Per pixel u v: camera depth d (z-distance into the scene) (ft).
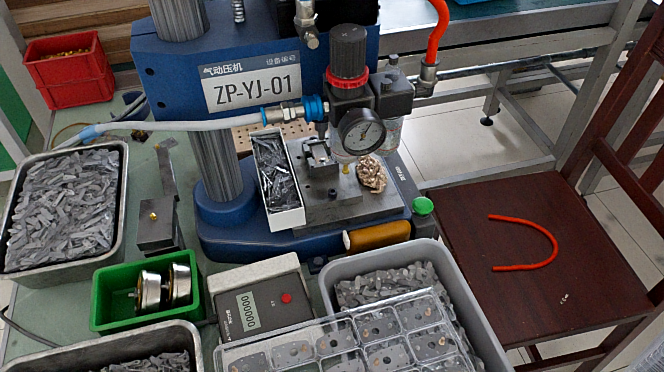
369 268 1.989
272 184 2.032
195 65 1.443
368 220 2.077
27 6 2.871
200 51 1.418
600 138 3.489
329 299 1.825
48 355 1.644
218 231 2.055
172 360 1.743
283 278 1.922
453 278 1.898
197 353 1.644
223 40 1.459
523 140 6.347
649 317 3.165
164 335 1.745
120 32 3.155
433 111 6.798
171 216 2.040
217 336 1.910
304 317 1.802
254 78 1.532
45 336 1.912
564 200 3.671
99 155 2.365
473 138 6.386
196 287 1.846
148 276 1.857
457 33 3.716
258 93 1.578
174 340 1.776
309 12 1.320
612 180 5.816
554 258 3.277
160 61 1.439
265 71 1.524
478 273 3.230
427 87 1.544
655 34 2.876
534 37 3.903
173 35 1.447
